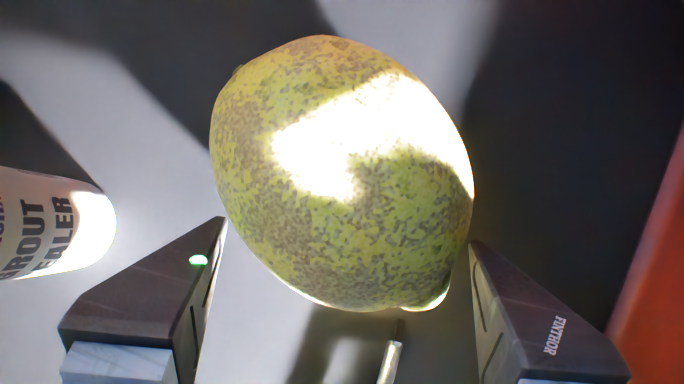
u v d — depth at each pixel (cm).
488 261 16.2
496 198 20.4
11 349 20.0
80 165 20.5
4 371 19.9
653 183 20.5
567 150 20.6
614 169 20.5
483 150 20.6
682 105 20.7
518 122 20.6
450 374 20.0
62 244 16.5
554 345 12.6
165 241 20.3
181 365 12.8
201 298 14.7
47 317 20.1
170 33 20.9
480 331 15.4
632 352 19.1
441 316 20.1
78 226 17.3
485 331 15.0
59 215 16.2
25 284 20.2
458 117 20.6
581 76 20.8
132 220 20.3
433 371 20.0
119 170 20.5
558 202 20.4
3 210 13.5
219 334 20.1
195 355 14.6
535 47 20.8
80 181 19.8
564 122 20.6
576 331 13.3
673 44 20.9
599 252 20.3
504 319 13.6
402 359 20.0
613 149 20.6
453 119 20.6
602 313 20.1
